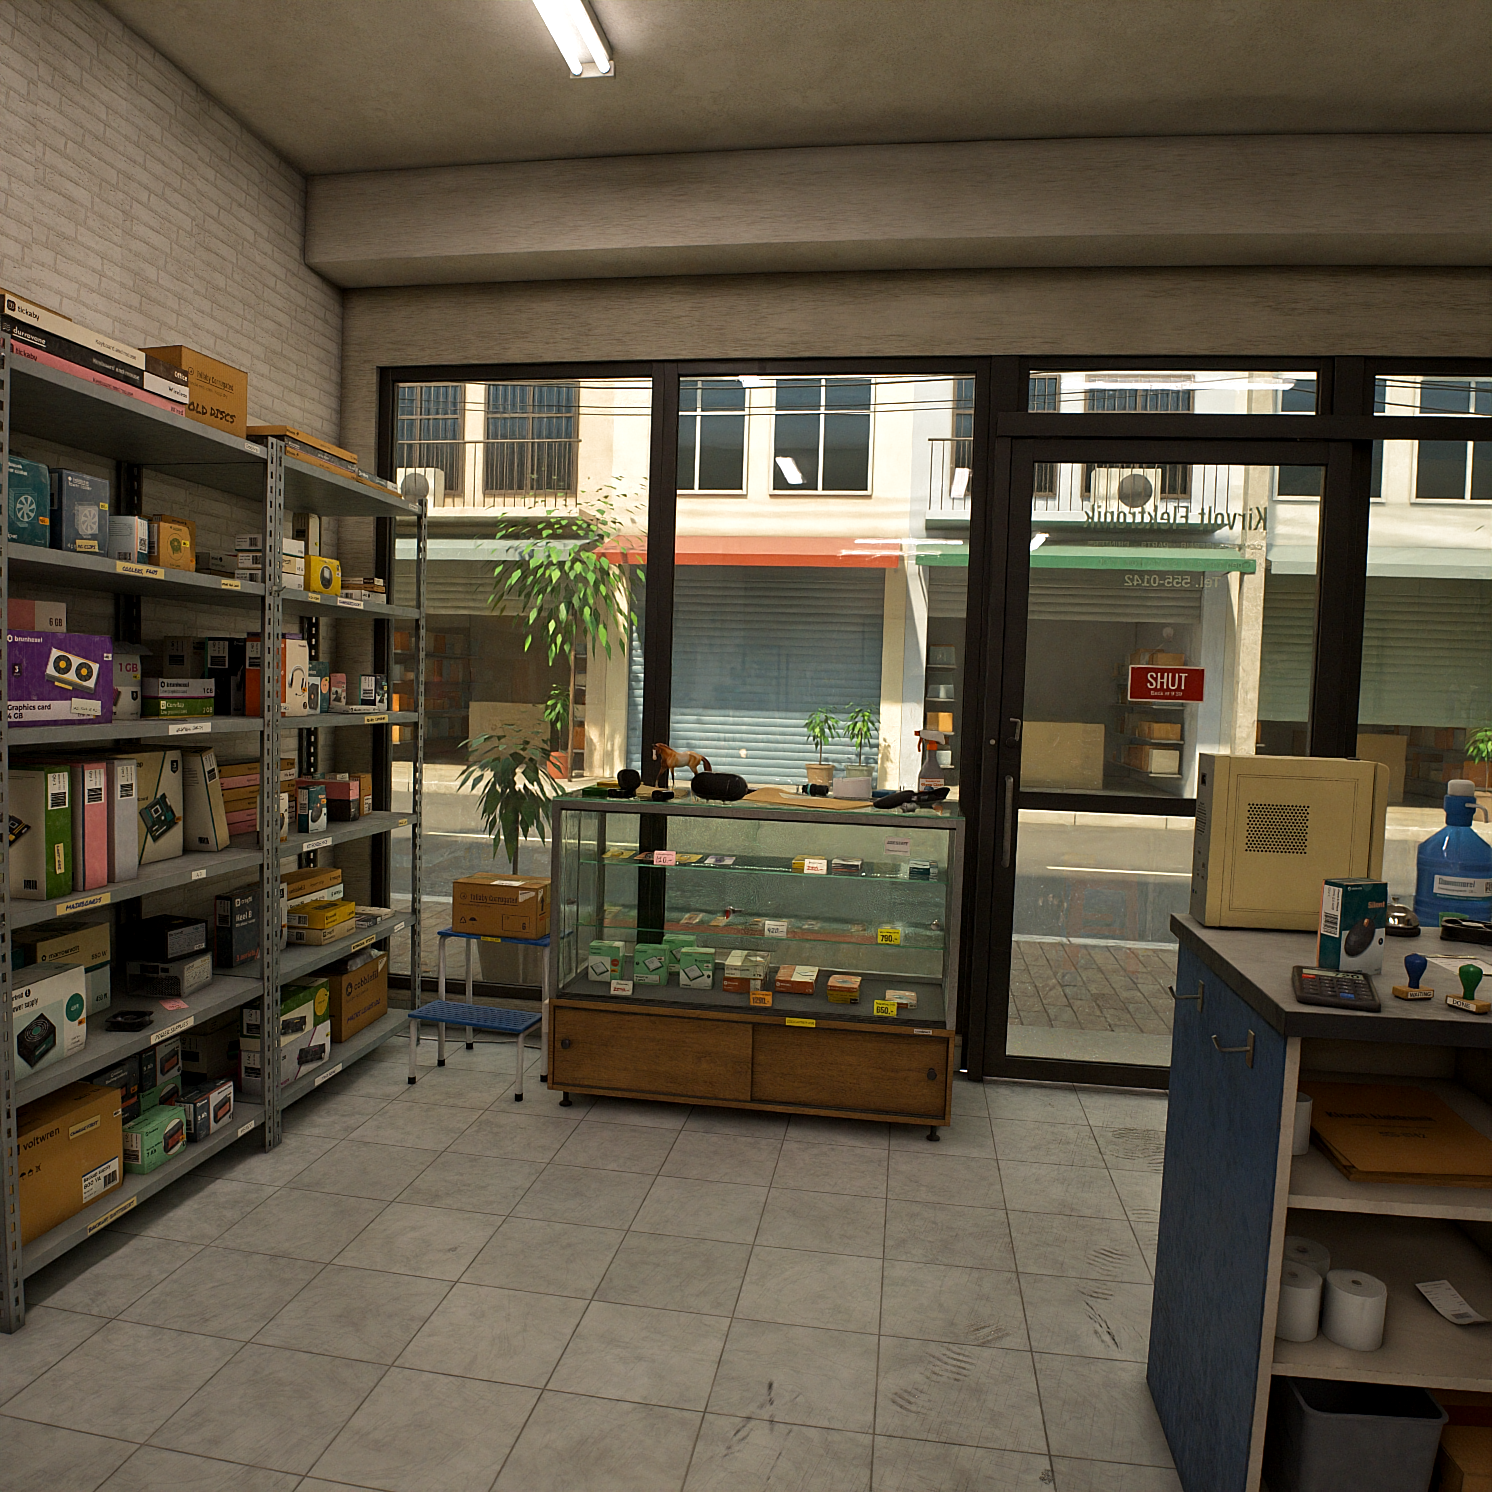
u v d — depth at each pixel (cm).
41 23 244.1
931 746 337.3
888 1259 241.7
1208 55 273.4
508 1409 186.0
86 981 246.2
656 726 379.5
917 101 303.4
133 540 234.6
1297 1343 145.5
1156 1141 310.7
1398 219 306.4
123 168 274.7
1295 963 160.2
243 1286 220.3
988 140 323.8
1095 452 342.1
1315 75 279.1
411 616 357.4
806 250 340.8
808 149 332.2
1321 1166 148.5
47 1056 214.2
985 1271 237.4
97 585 254.9
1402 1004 138.9
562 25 265.2
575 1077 321.8
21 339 199.4
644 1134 306.5
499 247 349.5
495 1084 340.5
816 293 360.2
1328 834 179.6
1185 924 186.8
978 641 360.5
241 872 342.5
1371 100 289.1
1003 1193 275.8
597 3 262.4
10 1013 197.8
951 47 276.2
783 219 334.6
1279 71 278.5
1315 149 308.9
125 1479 163.6
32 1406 178.9
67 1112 220.9
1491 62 266.9
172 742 307.1
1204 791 186.9
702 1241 247.4
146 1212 248.7
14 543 195.1
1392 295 331.8
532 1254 238.8
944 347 354.6
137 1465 166.9
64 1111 221.3
